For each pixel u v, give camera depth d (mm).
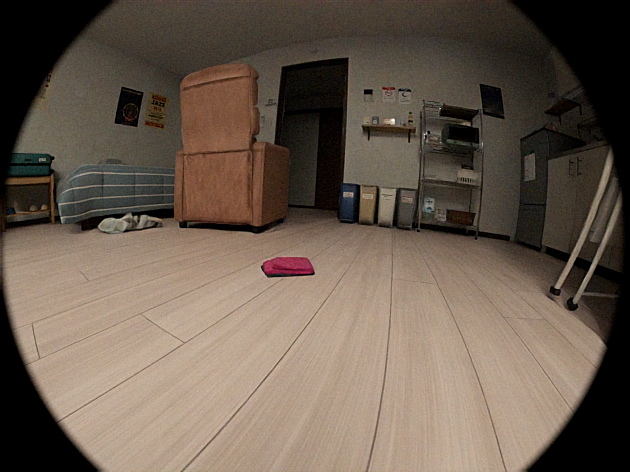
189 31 1687
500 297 496
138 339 270
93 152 1809
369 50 1980
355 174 2335
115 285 428
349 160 2330
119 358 216
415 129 1905
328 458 144
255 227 1278
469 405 184
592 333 226
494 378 218
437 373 255
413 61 1844
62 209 798
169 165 3100
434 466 118
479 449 120
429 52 1744
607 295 271
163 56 2068
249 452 143
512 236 1814
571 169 835
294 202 4579
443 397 208
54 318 227
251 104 1063
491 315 403
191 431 151
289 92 3874
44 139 1125
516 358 245
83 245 718
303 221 2072
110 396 150
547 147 1106
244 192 1219
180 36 1737
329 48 2128
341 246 1082
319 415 199
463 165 1696
